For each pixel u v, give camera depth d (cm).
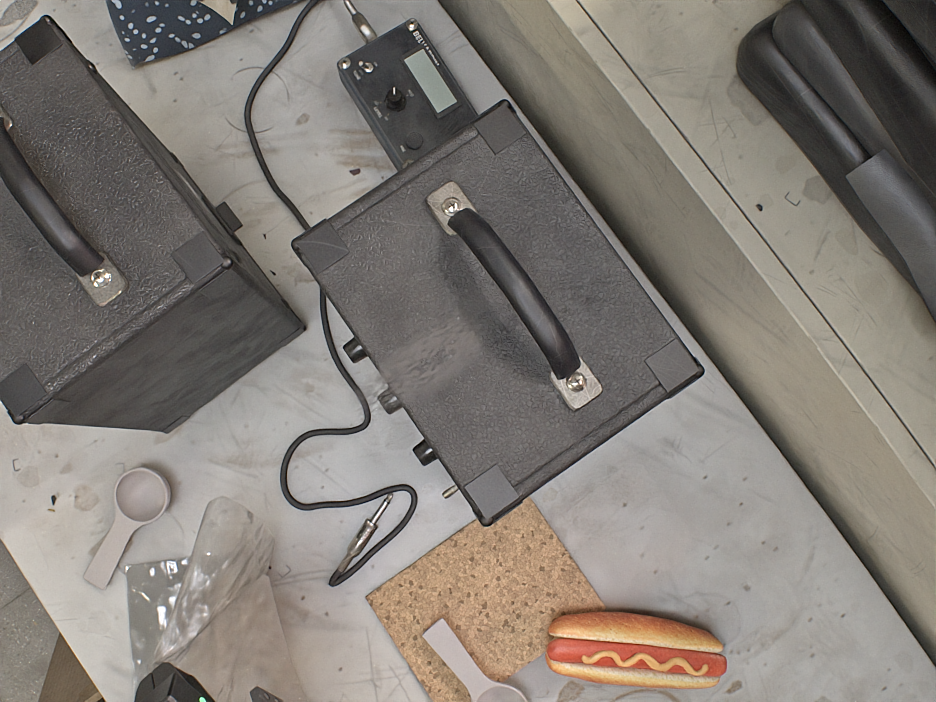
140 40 75.6
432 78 74.5
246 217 77.5
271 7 77.6
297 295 76.6
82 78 49.5
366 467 74.8
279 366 75.9
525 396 47.3
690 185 60.5
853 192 57.7
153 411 64.4
